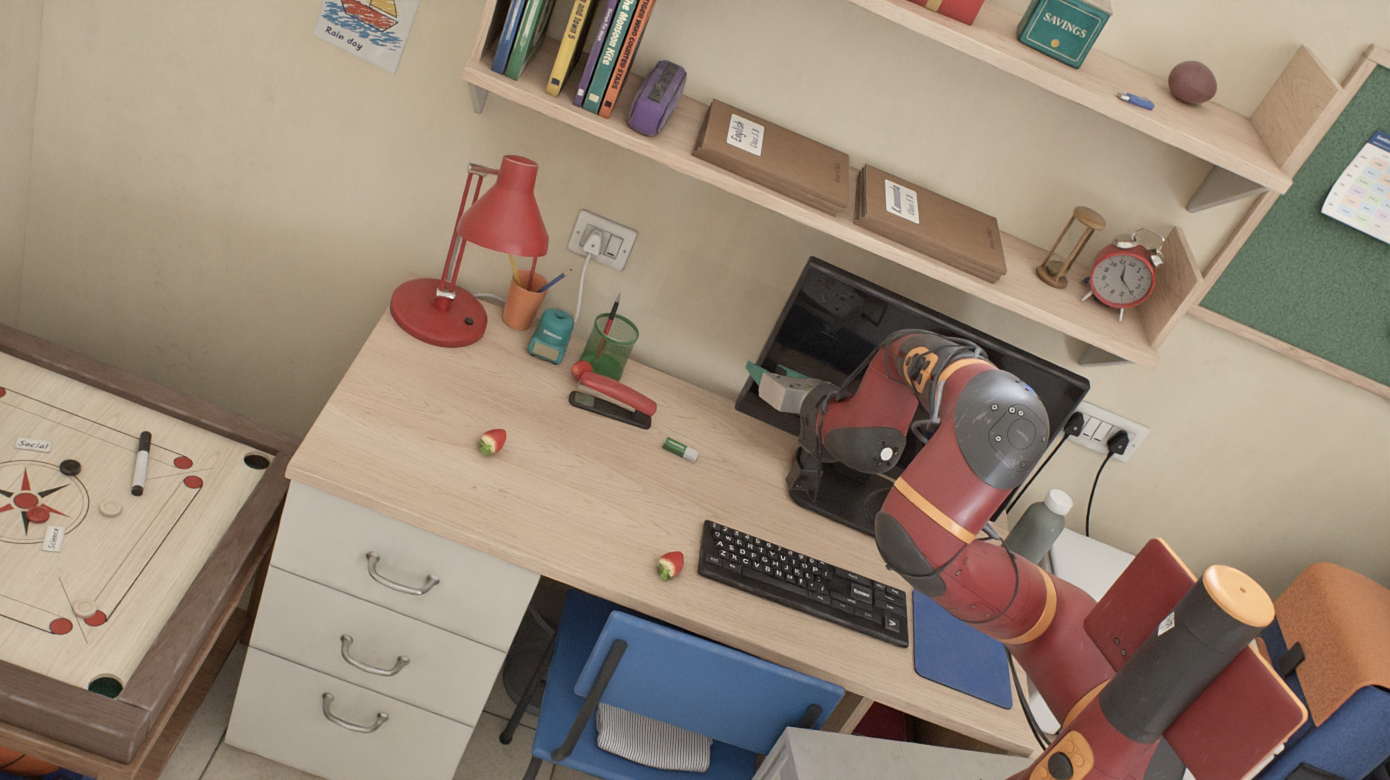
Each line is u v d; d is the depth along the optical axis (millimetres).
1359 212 2036
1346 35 1908
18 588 1788
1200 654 1368
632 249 2263
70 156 2300
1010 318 2247
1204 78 1874
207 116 2220
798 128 2098
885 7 1740
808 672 1916
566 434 2101
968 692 1984
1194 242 2124
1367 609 2197
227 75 2172
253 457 2172
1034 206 2123
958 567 1380
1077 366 2284
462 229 1814
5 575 1796
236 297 2429
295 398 2549
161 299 2453
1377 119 1959
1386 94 1936
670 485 2101
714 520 2076
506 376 2158
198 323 2475
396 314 2150
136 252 2399
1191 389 2282
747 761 2135
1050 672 1602
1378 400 2247
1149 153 2048
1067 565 2260
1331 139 1985
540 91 1894
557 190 2216
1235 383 2264
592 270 2298
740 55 2041
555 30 2055
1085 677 1568
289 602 1993
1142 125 1788
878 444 1738
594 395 2210
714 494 2127
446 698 2074
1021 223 2143
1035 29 1810
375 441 1918
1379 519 2388
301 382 2524
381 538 1891
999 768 1905
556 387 2187
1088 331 1981
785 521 2143
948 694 1969
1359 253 2084
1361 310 2140
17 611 1761
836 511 2194
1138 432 2336
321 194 2279
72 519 1911
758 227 2208
